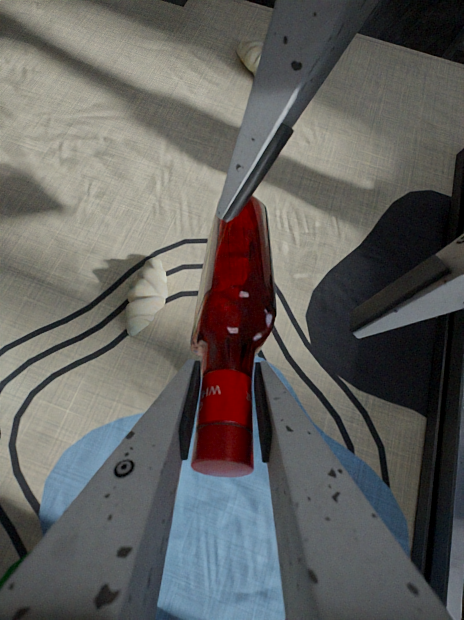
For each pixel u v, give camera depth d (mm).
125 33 426
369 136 392
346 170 373
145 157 360
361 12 57
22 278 304
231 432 74
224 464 71
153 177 352
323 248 336
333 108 404
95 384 277
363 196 362
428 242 347
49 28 420
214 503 253
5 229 320
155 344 292
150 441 56
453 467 238
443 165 384
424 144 394
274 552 245
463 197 350
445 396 277
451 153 392
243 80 411
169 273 316
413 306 71
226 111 391
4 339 285
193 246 327
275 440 60
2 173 342
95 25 427
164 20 439
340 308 315
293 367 293
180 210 340
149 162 359
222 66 417
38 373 277
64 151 356
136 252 321
